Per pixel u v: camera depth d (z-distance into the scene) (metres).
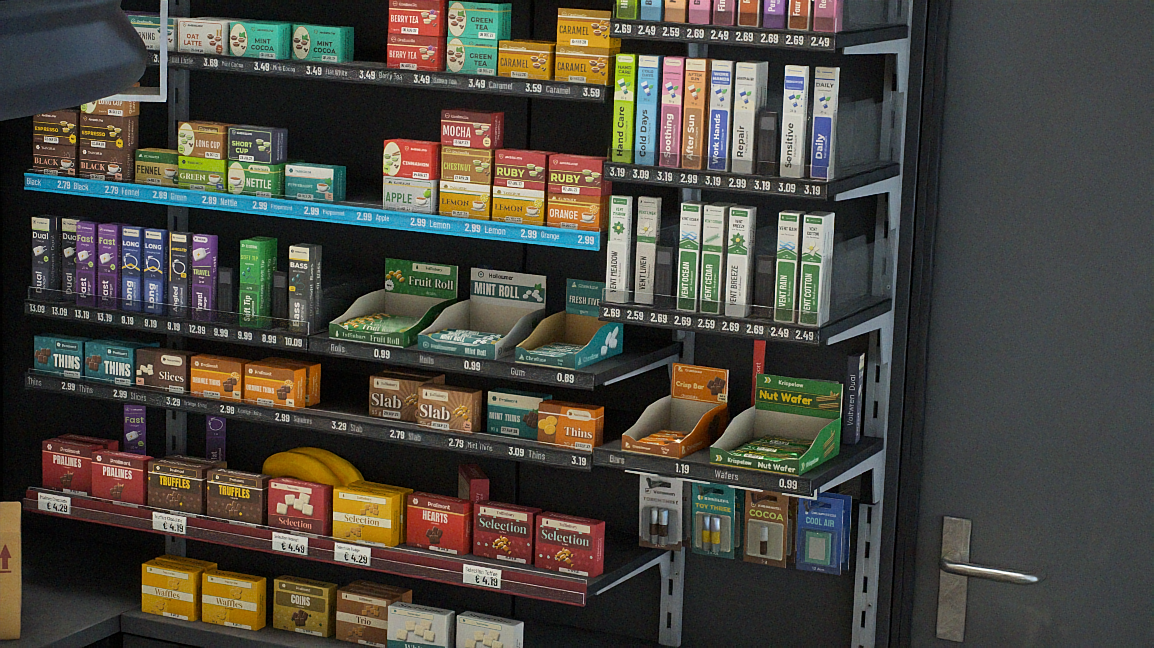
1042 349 3.401
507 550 3.500
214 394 3.618
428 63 3.398
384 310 3.650
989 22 3.365
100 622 3.693
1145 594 3.390
